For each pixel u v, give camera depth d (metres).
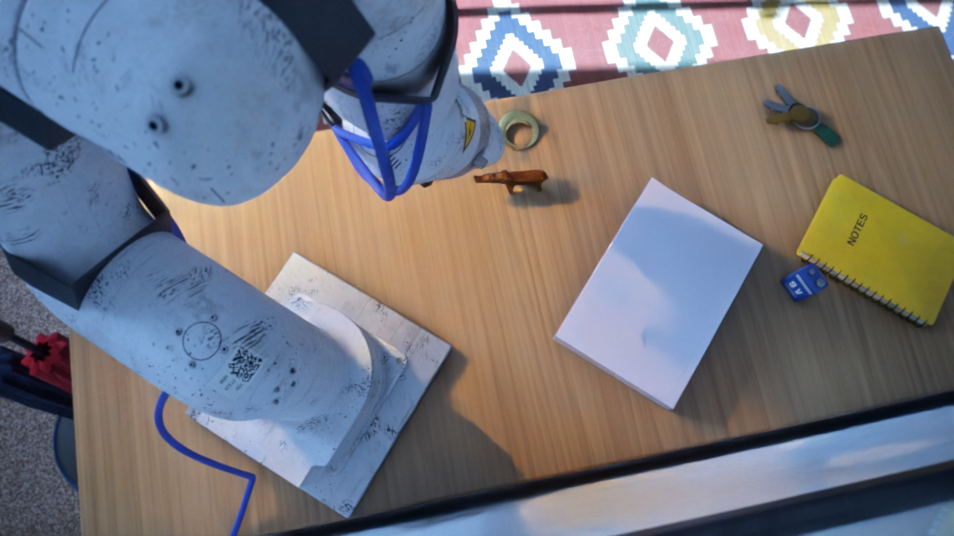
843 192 0.695
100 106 0.220
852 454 0.486
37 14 0.217
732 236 0.669
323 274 0.667
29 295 1.482
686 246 0.666
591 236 0.693
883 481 0.250
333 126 0.468
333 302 0.661
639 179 0.708
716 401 0.655
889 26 1.656
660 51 1.631
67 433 0.989
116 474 0.634
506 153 0.713
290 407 0.459
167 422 0.646
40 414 1.422
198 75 0.212
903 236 0.684
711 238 0.668
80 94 0.221
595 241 0.692
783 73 0.739
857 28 1.653
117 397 0.650
